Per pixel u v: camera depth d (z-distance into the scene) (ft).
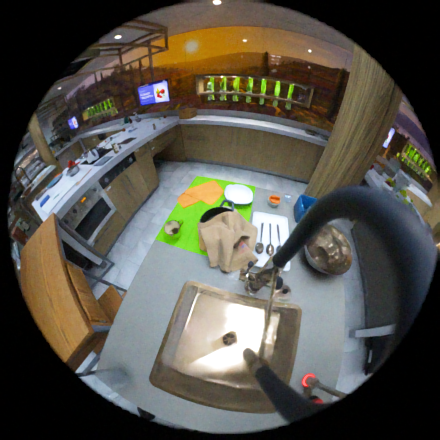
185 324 1.786
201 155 8.515
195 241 2.050
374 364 1.308
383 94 0.713
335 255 1.777
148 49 3.884
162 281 1.641
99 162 3.742
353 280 4.111
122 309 1.327
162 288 1.582
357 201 0.230
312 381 0.701
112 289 2.584
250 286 1.424
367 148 1.409
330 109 5.106
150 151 5.840
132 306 1.377
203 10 1.663
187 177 8.034
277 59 4.107
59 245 1.557
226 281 1.689
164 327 1.273
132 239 5.249
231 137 7.119
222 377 1.261
